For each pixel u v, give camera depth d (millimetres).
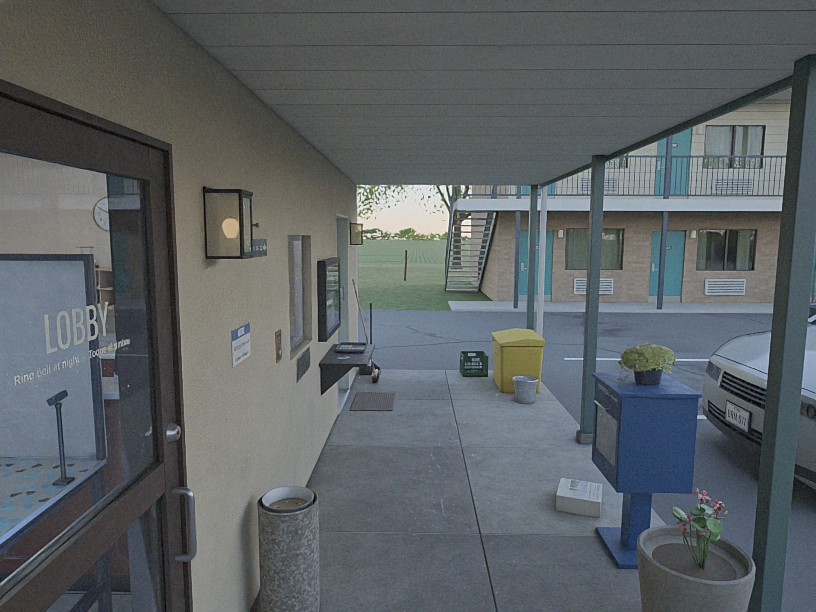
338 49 2080
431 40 1982
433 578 2969
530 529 3474
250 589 2713
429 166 5448
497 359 6755
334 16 1771
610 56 2148
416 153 4618
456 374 7430
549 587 2896
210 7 1705
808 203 2174
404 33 1915
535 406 6025
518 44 2019
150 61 1663
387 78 2455
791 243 2201
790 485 2314
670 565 2425
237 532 2508
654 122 3357
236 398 2482
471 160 5018
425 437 5073
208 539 2156
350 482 4132
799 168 2161
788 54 2116
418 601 2781
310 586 2595
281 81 2509
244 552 2613
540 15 1756
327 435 5057
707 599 2229
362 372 7360
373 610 2712
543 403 6136
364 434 5144
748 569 2354
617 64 2246
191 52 1964
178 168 1863
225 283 2329
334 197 5390
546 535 3404
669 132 3538
